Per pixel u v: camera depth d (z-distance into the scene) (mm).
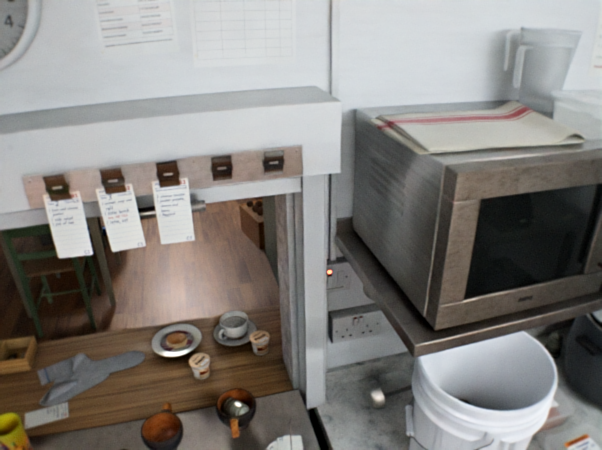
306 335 1205
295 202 1114
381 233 989
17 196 775
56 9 804
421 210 802
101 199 814
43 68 843
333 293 1277
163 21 867
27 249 4012
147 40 874
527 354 1073
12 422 1154
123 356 1525
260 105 837
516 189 719
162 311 3224
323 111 860
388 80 1046
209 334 1632
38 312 3200
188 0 863
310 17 938
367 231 1068
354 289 1290
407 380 1427
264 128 845
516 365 1111
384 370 1445
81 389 1389
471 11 1022
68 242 832
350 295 1296
